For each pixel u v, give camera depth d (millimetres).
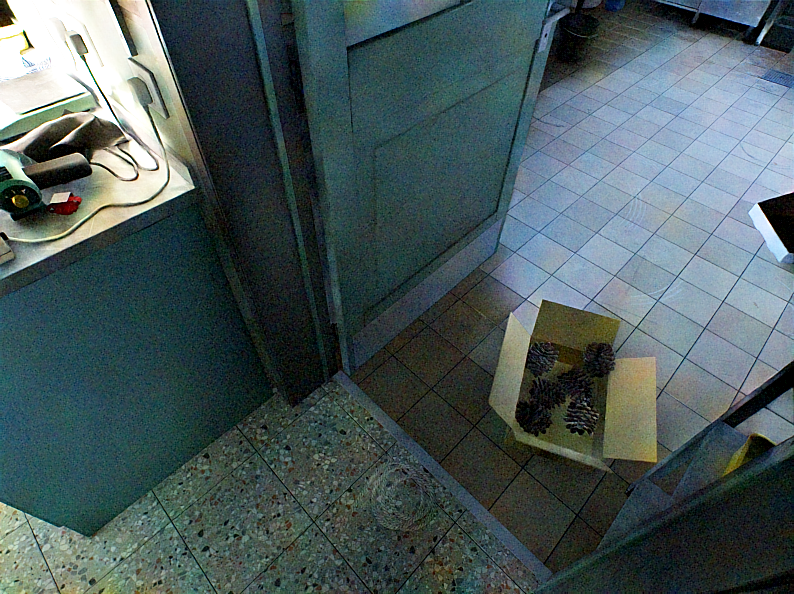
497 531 1342
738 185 2465
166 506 1372
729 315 1884
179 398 1258
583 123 2857
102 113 1108
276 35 780
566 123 2852
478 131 1368
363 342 1574
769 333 1828
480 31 1102
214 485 1415
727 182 2481
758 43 3681
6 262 784
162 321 1063
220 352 1274
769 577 371
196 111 754
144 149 1012
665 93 3133
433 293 1796
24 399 919
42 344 881
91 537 1315
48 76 1116
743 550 435
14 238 798
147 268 954
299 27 771
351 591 1241
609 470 1247
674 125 2860
